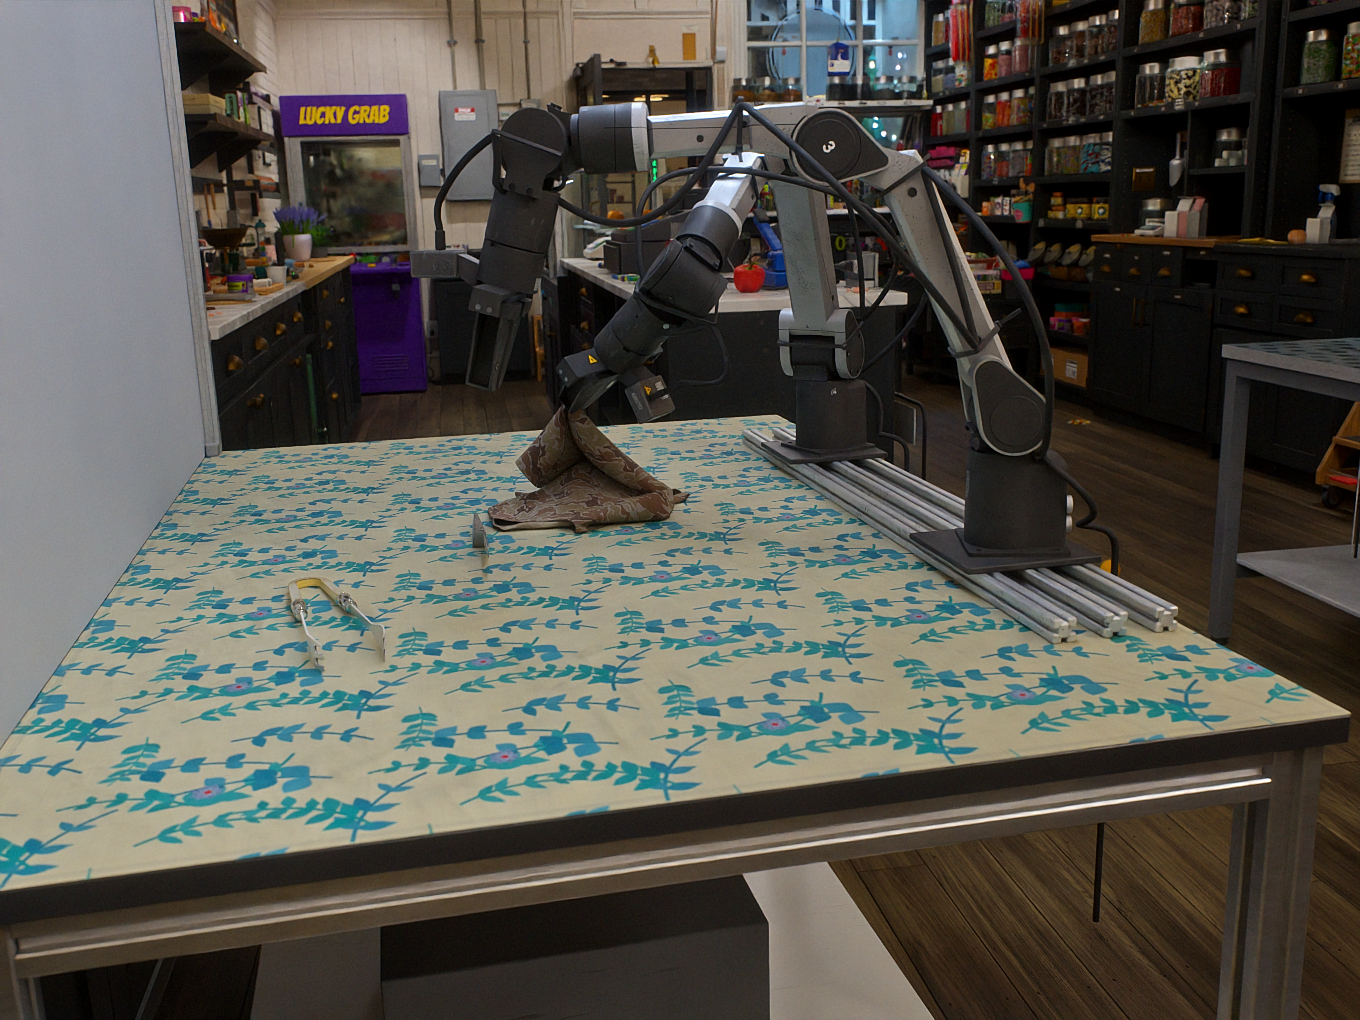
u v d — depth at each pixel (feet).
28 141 3.435
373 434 22.238
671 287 4.231
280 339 13.049
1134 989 6.268
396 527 4.653
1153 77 20.944
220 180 18.775
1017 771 2.632
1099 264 21.232
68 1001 4.708
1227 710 2.826
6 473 3.007
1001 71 25.455
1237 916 2.991
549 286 20.815
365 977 5.244
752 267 11.133
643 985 4.208
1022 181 24.159
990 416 3.650
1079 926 6.814
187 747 2.789
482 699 3.010
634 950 4.172
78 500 3.653
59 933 2.322
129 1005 5.378
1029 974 6.411
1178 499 16.002
